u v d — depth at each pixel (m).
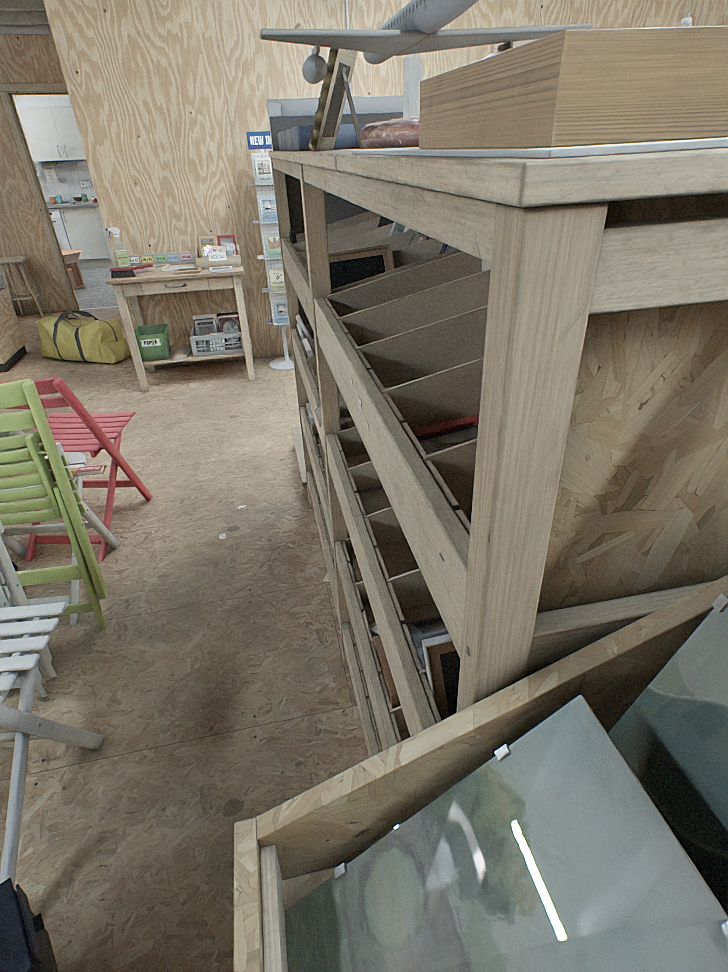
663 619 0.402
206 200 4.000
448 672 0.736
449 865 0.371
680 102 0.278
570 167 0.244
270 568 2.316
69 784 1.556
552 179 0.245
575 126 0.272
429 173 0.358
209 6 3.478
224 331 4.260
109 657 1.940
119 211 3.927
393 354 0.917
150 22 3.461
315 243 1.163
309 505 2.701
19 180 5.617
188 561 2.377
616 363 0.346
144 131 3.726
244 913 0.385
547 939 0.311
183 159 3.848
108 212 3.917
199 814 1.470
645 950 0.281
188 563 2.365
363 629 1.285
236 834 0.429
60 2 3.338
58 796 1.528
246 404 3.826
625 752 0.387
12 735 1.522
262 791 1.515
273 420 3.583
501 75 0.311
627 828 0.314
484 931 0.335
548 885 0.325
